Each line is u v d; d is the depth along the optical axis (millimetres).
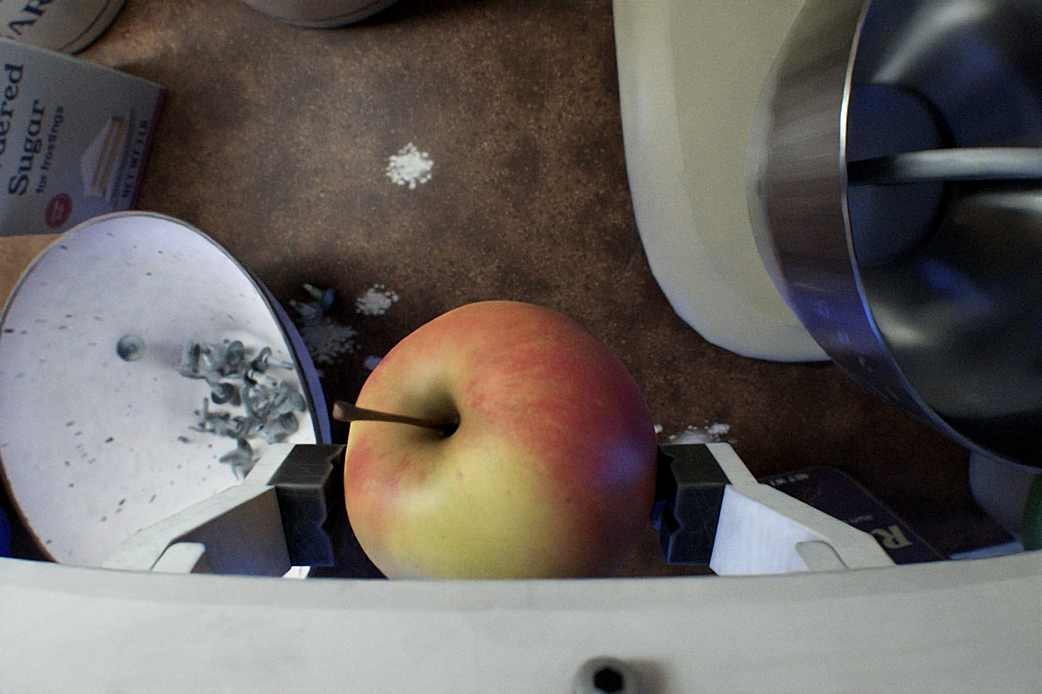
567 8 296
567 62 303
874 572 63
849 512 301
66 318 258
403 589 61
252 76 307
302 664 50
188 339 317
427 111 311
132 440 311
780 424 355
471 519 82
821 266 160
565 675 50
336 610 57
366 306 341
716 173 283
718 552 99
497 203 324
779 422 355
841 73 133
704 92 273
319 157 319
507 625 55
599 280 334
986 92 238
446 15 298
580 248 329
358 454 96
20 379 248
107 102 265
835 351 186
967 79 239
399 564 88
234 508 86
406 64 305
